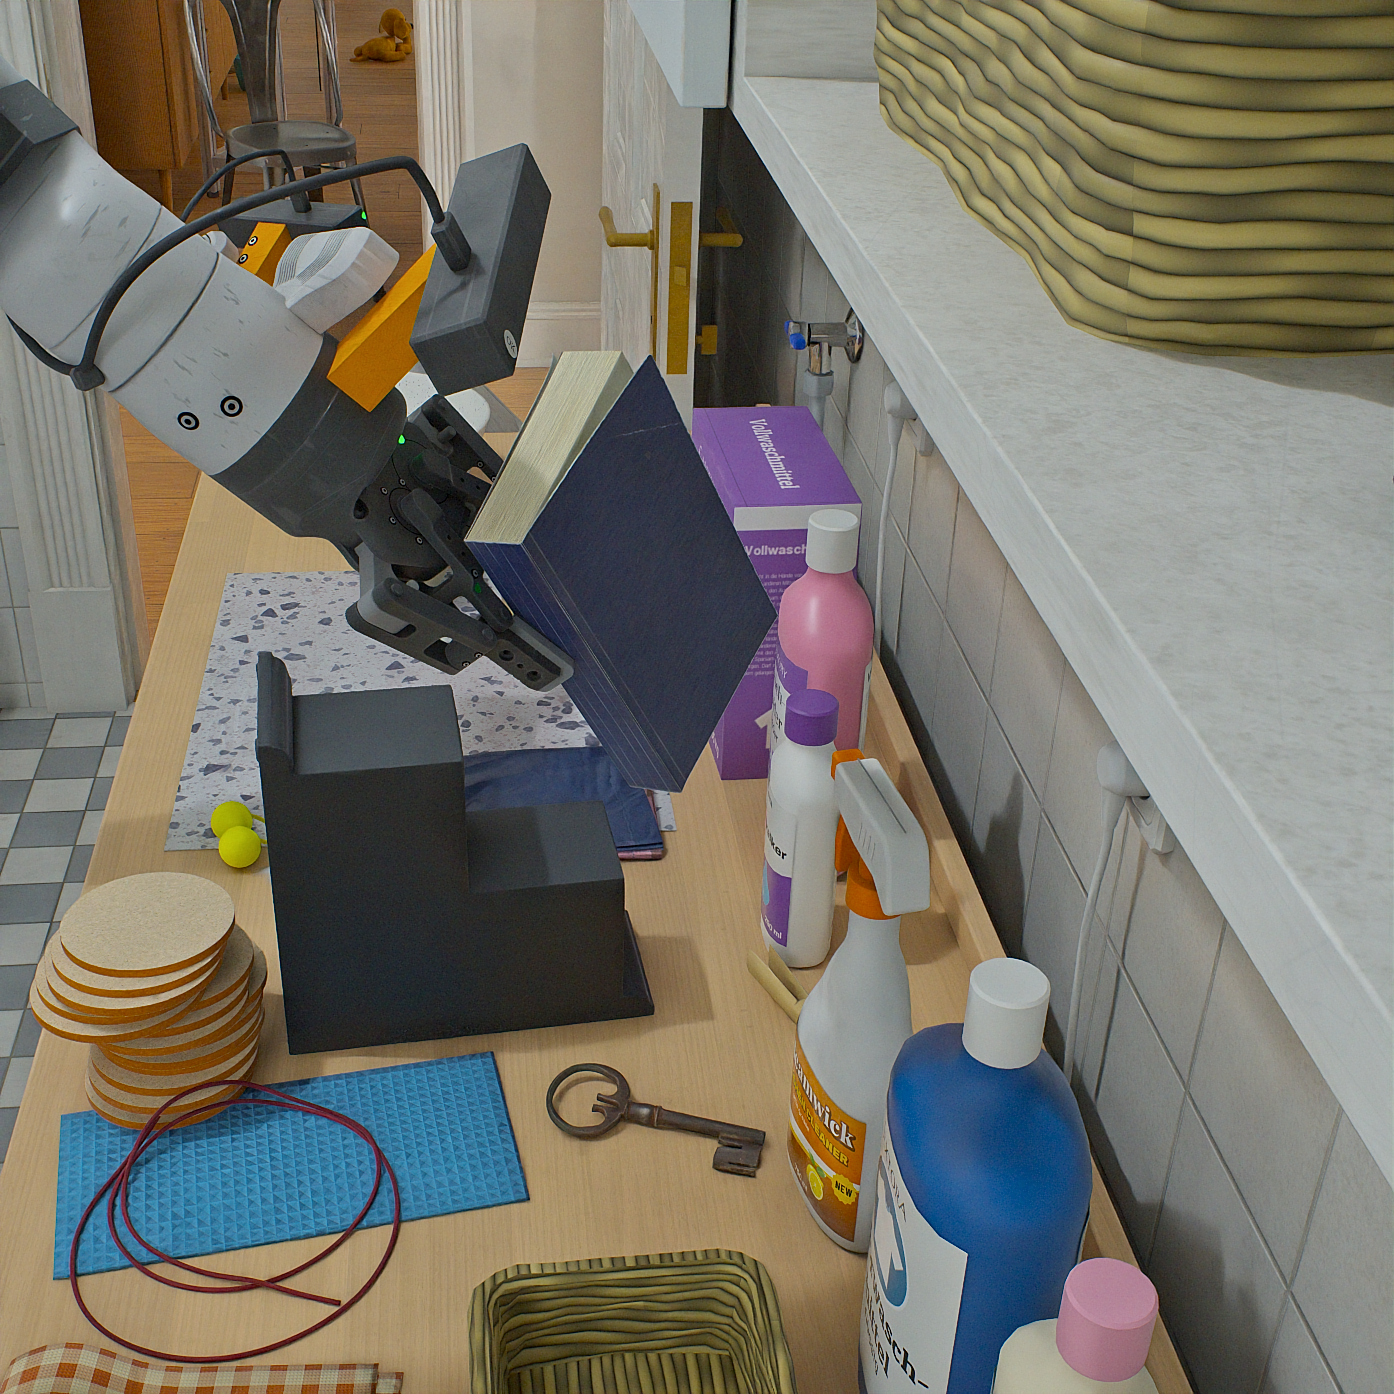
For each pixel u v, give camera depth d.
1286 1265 0.937
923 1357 0.819
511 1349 0.923
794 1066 1.032
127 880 1.111
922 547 1.644
